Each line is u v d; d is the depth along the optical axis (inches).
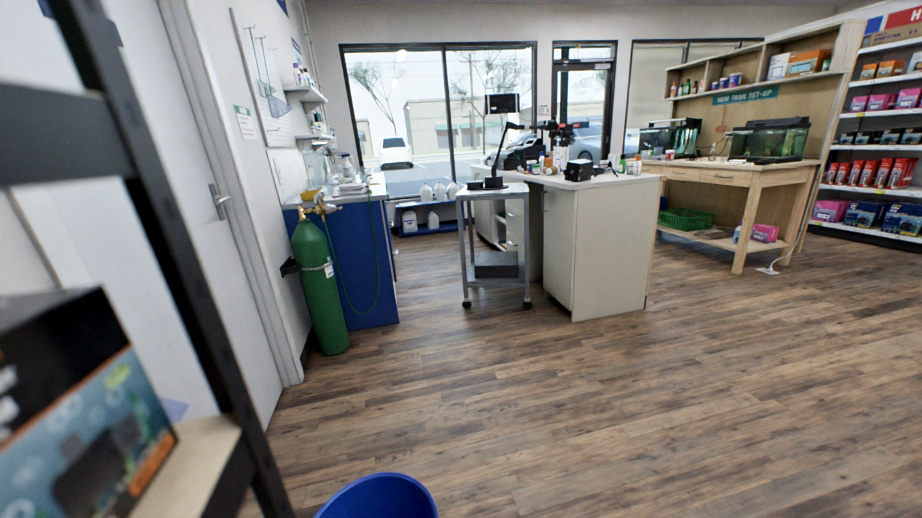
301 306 81.85
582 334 82.69
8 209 22.13
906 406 56.04
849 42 88.52
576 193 76.14
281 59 99.09
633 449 52.03
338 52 157.59
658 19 186.32
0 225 21.54
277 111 83.70
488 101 180.70
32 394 8.74
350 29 155.76
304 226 71.64
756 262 117.05
